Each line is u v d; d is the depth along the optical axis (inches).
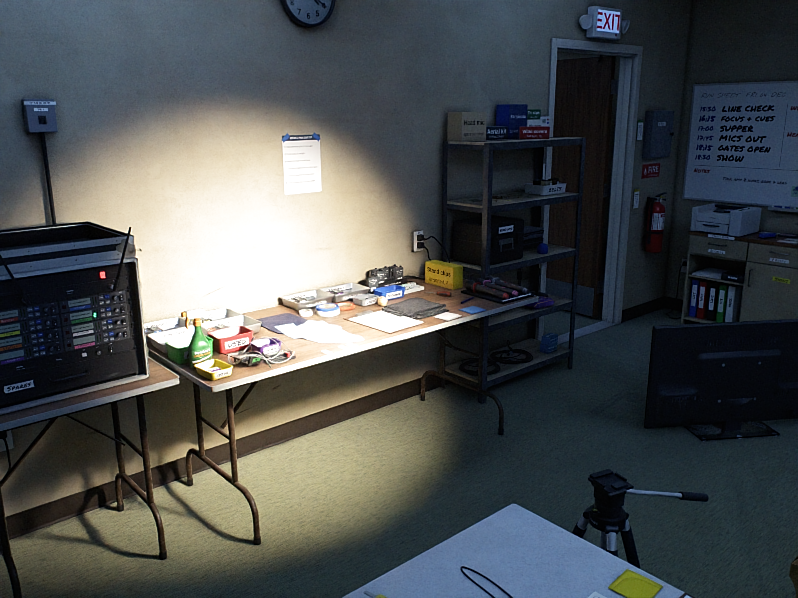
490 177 150.21
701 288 215.21
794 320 144.11
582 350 198.44
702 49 216.07
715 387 144.27
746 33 205.86
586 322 224.32
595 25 183.03
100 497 121.36
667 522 116.11
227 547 110.18
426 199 158.58
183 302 124.72
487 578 57.08
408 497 123.92
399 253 156.28
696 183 224.02
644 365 186.64
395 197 152.45
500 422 146.64
